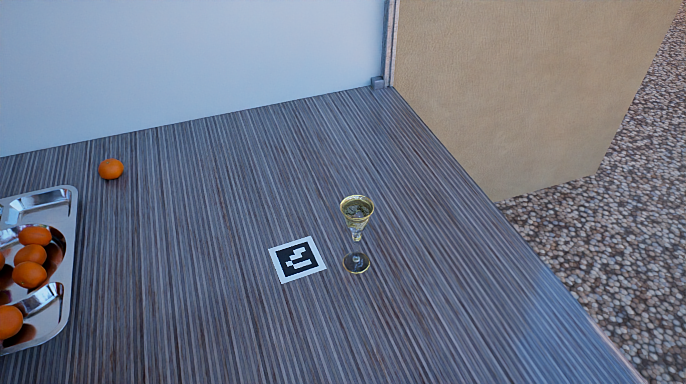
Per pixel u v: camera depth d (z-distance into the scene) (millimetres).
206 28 1042
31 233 829
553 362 692
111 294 791
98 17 952
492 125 1749
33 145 1084
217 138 1123
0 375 686
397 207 940
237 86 1164
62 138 1097
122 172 1015
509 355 701
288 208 941
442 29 1382
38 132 1068
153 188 990
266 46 1120
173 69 1079
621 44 1698
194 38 1048
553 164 2066
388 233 888
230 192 979
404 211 931
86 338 730
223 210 939
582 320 744
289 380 676
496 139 1812
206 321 750
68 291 768
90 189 990
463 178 1004
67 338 730
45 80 998
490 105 1672
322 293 788
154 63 1054
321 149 1086
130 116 1119
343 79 1259
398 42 1359
